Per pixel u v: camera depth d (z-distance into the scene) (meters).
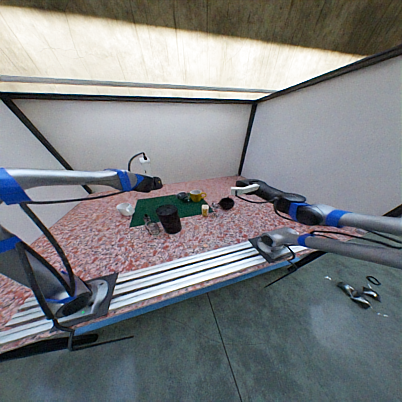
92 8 0.677
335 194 0.677
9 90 0.793
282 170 0.943
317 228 0.632
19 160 0.658
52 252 0.555
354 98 0.528
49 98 0.692
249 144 1.206
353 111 0.540
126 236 0.629
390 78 0.441
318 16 0.911
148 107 0.851
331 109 0.603
